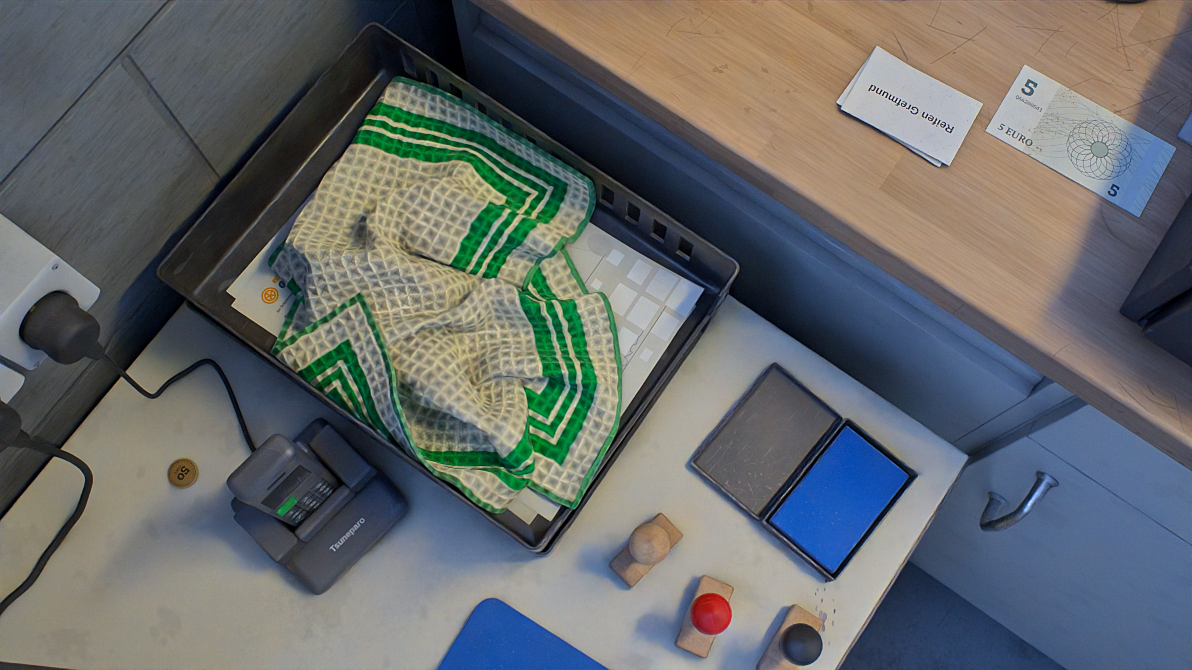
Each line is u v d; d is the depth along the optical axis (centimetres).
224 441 95.8
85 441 95.8
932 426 115.5
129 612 92.1
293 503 84.1
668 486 95.0
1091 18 86.4
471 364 89.8
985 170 83.1
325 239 89.2
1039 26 86.2
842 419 96.5
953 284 80.8
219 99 89.4
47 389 92.8
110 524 94.0
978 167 83.1
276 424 96.2
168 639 91.6
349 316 87.3
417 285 87.5
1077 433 91.4
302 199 94.2
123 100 79.3
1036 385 96.2
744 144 83.5
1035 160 83.3
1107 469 93.5
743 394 97.0
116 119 79.8
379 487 92.7
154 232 92.7
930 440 96.1
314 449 90.7
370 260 86.0
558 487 87.3
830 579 91.7
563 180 92.8
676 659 91.3
